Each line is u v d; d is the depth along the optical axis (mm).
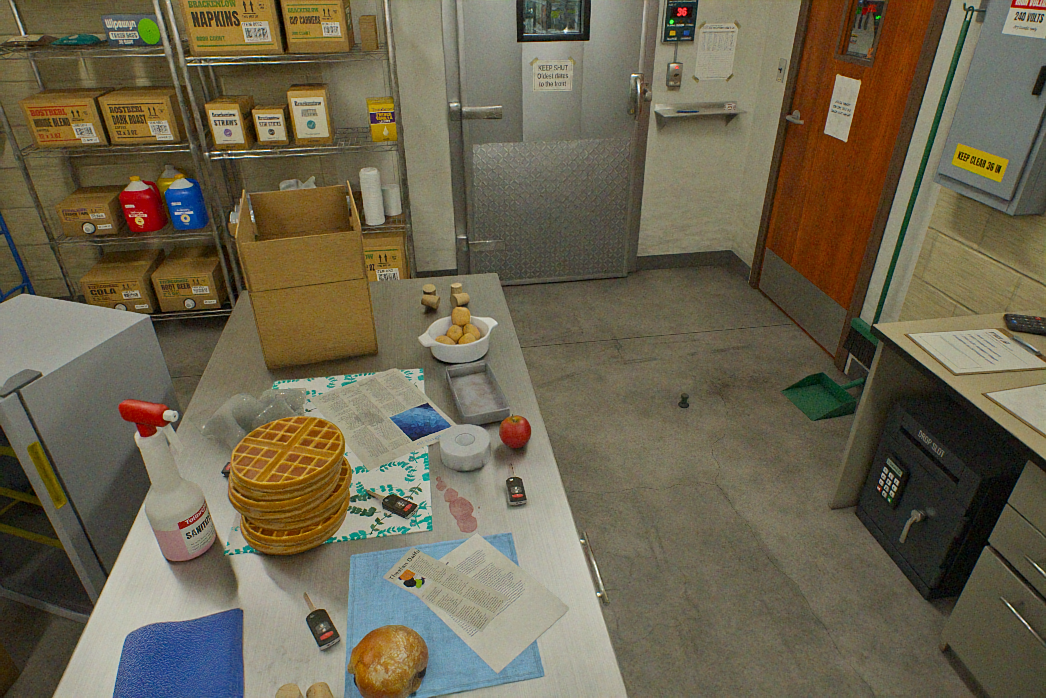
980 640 1749
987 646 1727
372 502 1173
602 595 1118
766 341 3454
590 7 3310
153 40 2879
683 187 3995
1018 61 2002
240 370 1554
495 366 1563
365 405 1424
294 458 1050
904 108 2658
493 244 3861
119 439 1859
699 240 4194
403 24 3313
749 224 3993
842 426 2831
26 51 2737
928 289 2611
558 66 3432
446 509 1161
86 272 3685
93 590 1862
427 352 1620
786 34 3430
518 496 1169
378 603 992
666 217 4077
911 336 1967
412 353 1616
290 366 1568
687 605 2057
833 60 3075
